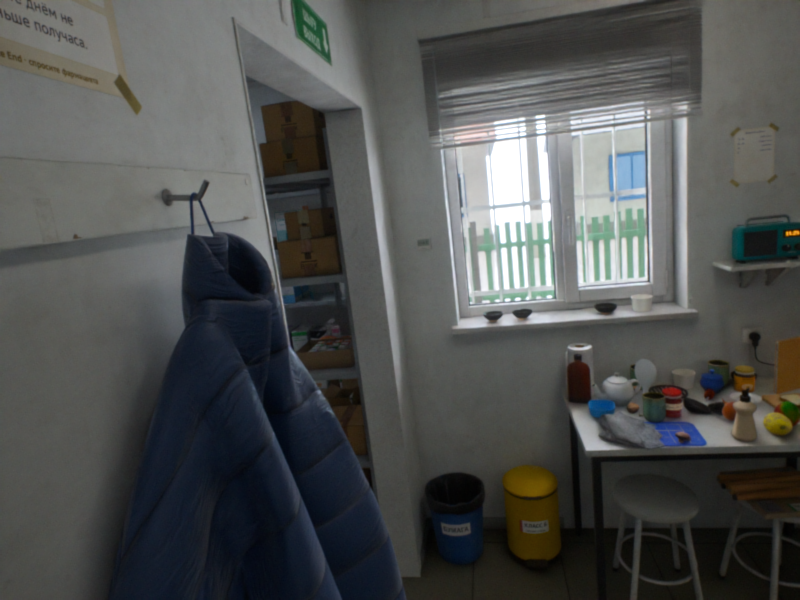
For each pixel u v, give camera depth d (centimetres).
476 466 247.6
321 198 302.3
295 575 59.0
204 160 77.8
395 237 229.2
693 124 201.1
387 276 210.0
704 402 200.6
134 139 62.3
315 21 138.9
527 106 205.3
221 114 84.1
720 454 171.7
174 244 68.6
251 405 59.9
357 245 197.9
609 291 232.4
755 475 191.4
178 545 52.0
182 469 54.3
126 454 56.7
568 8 193.7
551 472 231.8
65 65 52.6
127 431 57.2
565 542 237.6
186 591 51.8
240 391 59.4
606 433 182.0
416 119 216.8
